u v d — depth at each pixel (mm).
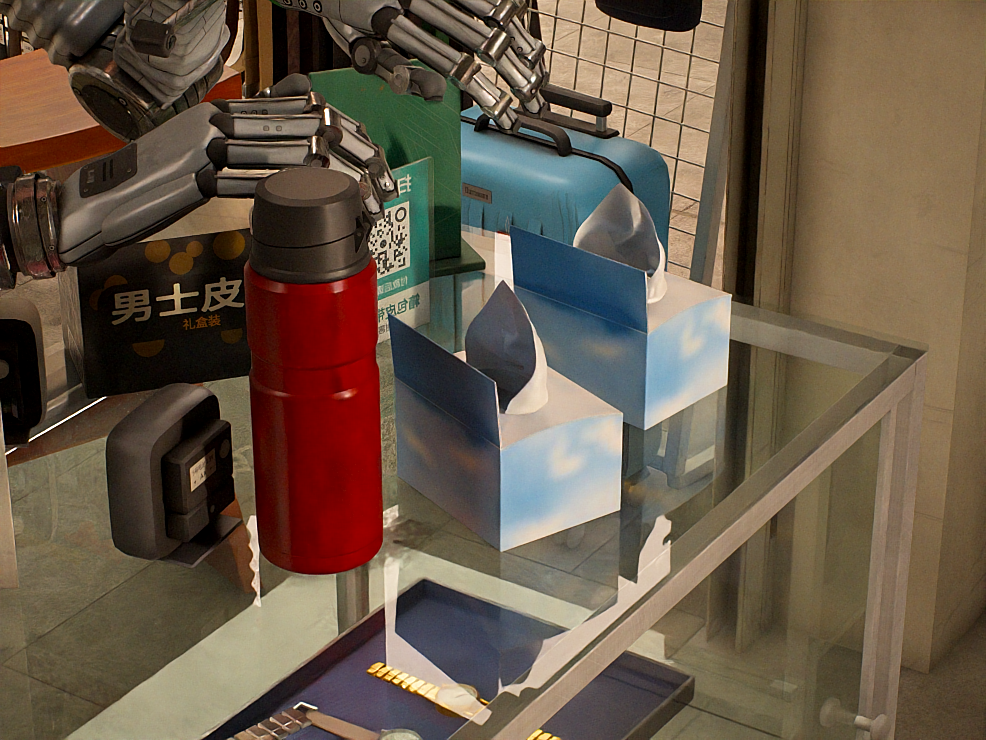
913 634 3141
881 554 1859
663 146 4829
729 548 1579
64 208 1503
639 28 5481
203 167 1478
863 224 2952
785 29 2842
